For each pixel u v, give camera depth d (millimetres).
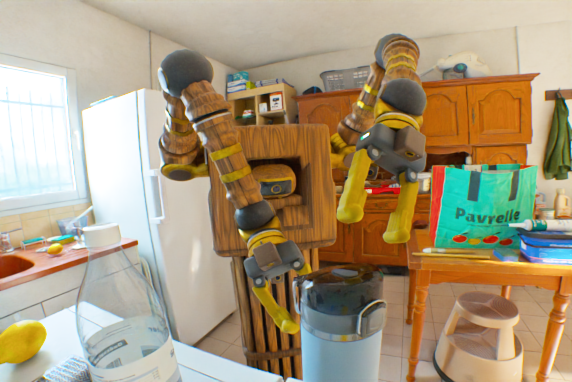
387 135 307
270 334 732
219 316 1757
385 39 535
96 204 1550
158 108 1308
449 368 1104
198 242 1602
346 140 718
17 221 1210
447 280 1021
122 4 1547
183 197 1493
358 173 295
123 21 1739
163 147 619
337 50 2685
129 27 1791
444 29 2122
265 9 1819
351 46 2576
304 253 718
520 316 1518
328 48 2627
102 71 1635
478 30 2097
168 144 598
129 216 1409
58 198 1399
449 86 2003
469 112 1969
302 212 677
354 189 288
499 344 972
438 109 2072
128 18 1725
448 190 1072
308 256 723
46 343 453
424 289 1059
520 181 914
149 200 1311
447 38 2234
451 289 2009
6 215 1163
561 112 1856
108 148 1410
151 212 1319
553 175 2002
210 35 2173
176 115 500
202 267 1626
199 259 1604
